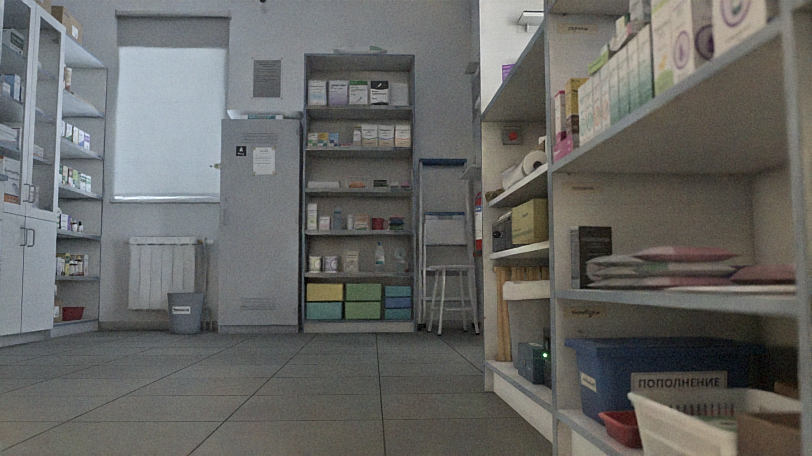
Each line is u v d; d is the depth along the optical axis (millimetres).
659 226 1362
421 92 5272
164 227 5085
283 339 4187
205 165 5122
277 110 4889
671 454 858
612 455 1008
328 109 4925
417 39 5306
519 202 2090
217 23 5224
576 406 1323
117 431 1583
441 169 5230
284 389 2222
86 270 4842
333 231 4781
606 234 1270
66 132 4518
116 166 5087
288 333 4678
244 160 4733
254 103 5198
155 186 5089
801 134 564
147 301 4921
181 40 5198
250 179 4724
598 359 1159
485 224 2213
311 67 5157
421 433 1568
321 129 5193
